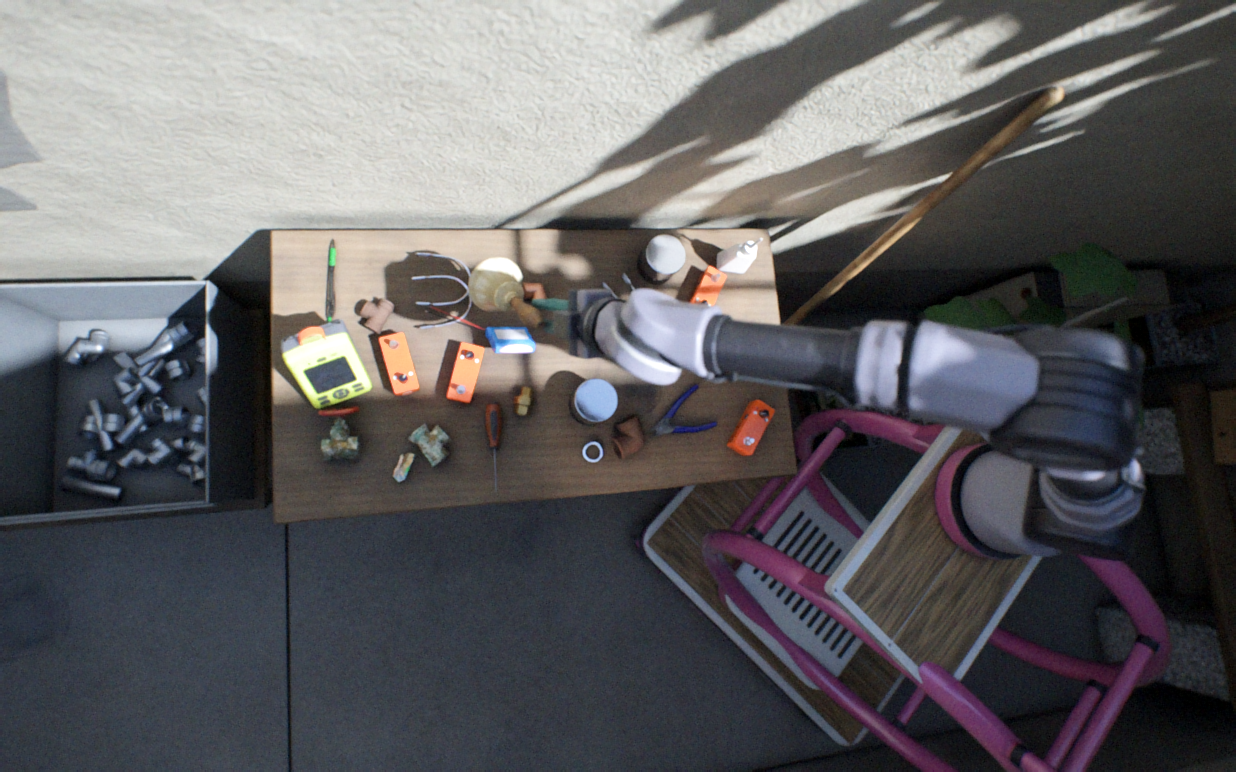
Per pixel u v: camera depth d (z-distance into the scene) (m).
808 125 0.977
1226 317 2.043
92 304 1.364
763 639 1.770
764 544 1.284
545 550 1.944
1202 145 1.169
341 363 1.031
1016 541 1.004
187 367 1.483
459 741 1.816
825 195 1.250
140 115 0.809
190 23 0.662
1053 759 1.397
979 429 0.627
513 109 0.867
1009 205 1.390
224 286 1.477
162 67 0.725
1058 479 0.771
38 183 0.952
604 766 1.888
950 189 1.113
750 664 2.025
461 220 1.219
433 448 1.102
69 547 1.688
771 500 1.916
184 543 1.745
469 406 1.155
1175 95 0.981
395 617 1.829
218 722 1.701
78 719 1.638
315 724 1.747
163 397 1.487
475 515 1.916
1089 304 1.891
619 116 0.906
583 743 1.885
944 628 1.088
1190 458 1.982
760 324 0.706
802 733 2.027
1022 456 0.631
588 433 1.194
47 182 0.952
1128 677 1.166
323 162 0.963
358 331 1.134
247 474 1.482
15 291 1.248
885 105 0.938
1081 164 1.207
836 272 1.798
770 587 1.792
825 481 1.964
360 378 1.074
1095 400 0.569
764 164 1.094
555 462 1.173
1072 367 0.581
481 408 1.159
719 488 1.887
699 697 1.976
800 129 0.987
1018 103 0.965
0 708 1.607
